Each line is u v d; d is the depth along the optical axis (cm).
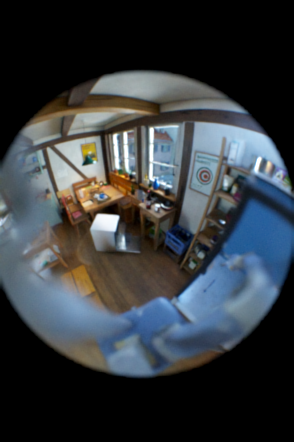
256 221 57.9
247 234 67.2
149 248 216.7
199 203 140.4
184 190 151.6
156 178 181.6
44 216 6.4
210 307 61.6
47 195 217.2
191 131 99.9
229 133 69.4
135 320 38.6
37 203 5.9
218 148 87.7
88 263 187.8
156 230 178.6
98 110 82.0
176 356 17.4
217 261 92.5
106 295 145.5
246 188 18.1
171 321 37.6
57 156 213.4
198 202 141.1
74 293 7.6
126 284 161.1
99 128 237.4
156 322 37.7
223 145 61.4
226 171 90.2
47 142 175.1
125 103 84.6
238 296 11.8
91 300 133.7
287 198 32.5
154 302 45.4
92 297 137.5
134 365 14.2
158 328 33.8
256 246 62.1
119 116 167.0
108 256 201.8
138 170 215.7
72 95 39.5
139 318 39.3
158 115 117.9
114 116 162.8
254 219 59.0
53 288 5.9
